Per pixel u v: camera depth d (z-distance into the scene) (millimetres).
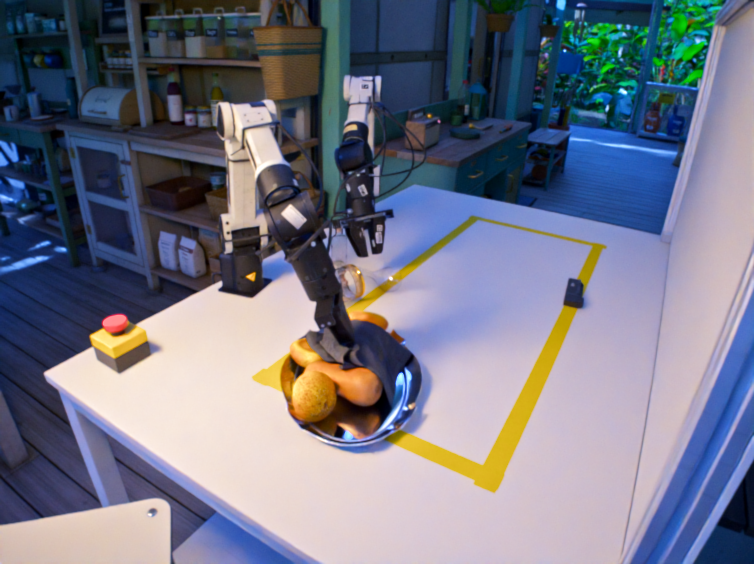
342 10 1906
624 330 984
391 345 853
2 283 2759
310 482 631
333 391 729
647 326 1000
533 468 661
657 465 513
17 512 1427
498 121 3102
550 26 4090
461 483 637
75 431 860
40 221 3163
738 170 521
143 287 2779
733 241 451
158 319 969
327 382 722
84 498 1500
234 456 665
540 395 799
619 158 6278
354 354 759
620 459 676
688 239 904
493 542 559
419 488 628
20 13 2874
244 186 954
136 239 2588
